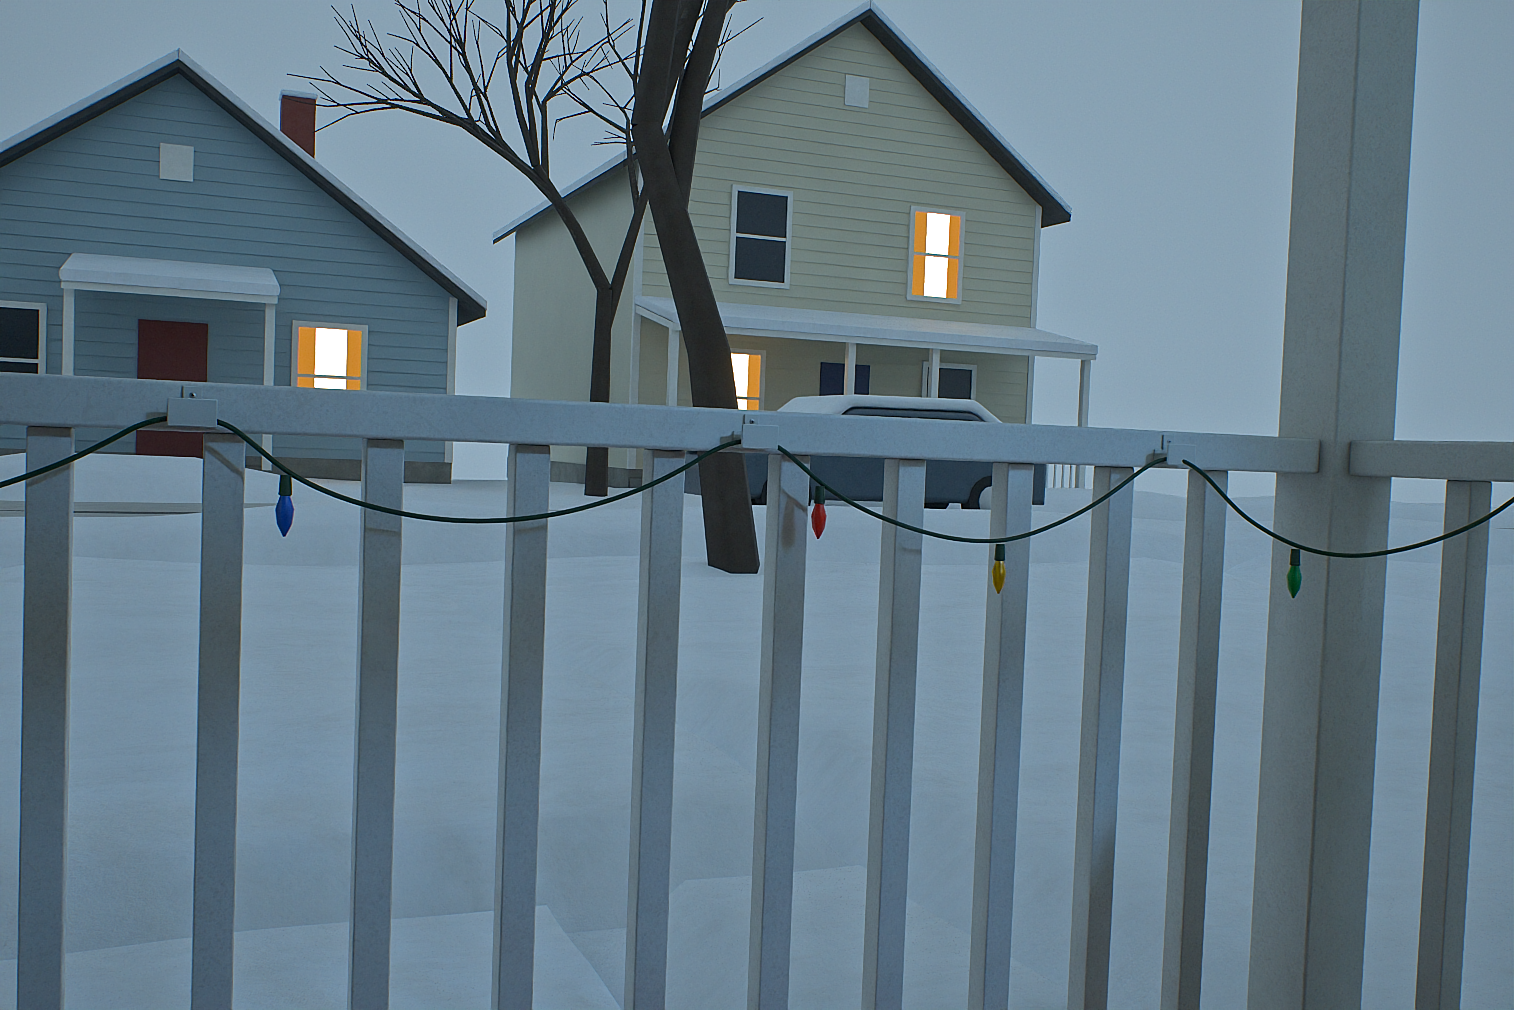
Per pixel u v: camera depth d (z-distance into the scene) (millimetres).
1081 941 1491
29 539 1070
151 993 1920
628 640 5483
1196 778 1526
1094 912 1482
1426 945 1449
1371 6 1513
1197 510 1521
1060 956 2253
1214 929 2142
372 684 1176
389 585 1177
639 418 1235
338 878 2359
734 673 4516
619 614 6113
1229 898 2291
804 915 2185
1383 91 1527
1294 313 1587
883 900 1381
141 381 1077
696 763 2948
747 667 4705
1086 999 1484
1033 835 2607
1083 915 1488
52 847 1087
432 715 3281
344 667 4219
